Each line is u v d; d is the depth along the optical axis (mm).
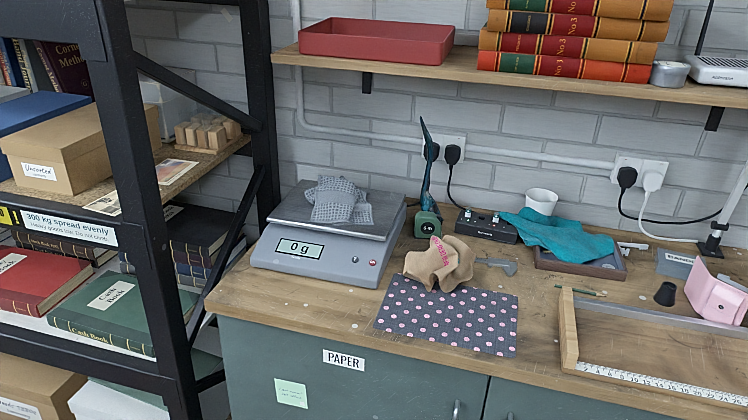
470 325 1024
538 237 1256
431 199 1368
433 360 974
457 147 1377
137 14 1518
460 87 1354
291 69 1463
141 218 1016
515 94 1323
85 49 867
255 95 1436
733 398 866
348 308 1062
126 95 907
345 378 1094
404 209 1324
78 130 1178
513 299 1100
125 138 934
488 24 1016
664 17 928
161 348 1189
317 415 1176
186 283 1556
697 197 1316
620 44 974
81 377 1612
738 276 1202
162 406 1475
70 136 1144
